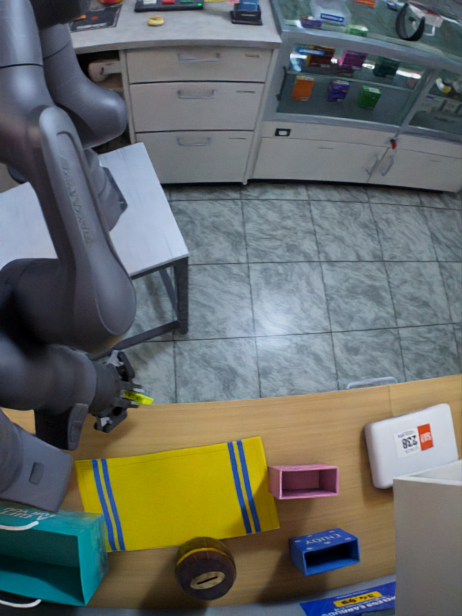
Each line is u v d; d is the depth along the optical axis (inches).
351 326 69.43
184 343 65.51
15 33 11.03
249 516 25.95
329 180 73.76
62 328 14.59
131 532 24.63
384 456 26.56
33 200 38.38
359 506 26.90
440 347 70.07
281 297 69.72
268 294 69.64
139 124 54.47
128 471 26.08
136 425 27.31
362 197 78.51
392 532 26.37
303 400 29.10
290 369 65.97
